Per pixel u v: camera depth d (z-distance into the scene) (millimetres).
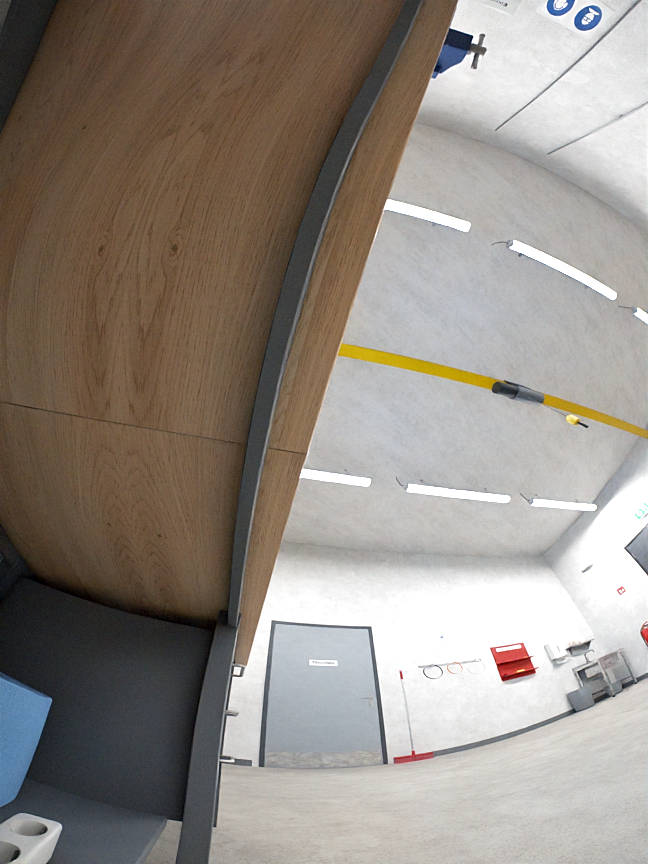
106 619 544
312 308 308
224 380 349
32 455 401
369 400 3435
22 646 358
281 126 177
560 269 2345
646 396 3362
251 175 220
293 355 335
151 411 367
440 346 3105
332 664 2717
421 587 4135
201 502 447
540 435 3702
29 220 204
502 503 4330
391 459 3854
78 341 312
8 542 526
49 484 433
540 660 2787
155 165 196
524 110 775
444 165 1957
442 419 3567
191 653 531
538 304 2801
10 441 386
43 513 473
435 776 671
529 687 2338
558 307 2800
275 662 2633
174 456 403
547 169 1756
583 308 2775
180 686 437
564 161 1411
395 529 4536
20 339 300
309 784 709
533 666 2686
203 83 105
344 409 3489
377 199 240
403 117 164
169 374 342
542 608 3821
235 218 250
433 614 3642
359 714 2079
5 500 460
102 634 499
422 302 2856
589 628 3296
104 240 247
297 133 185
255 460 350
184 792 148
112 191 208
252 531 481
